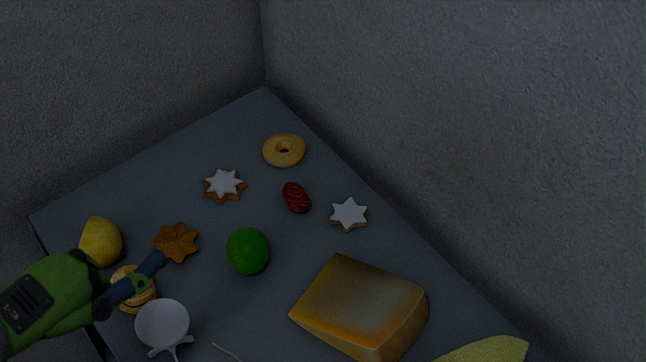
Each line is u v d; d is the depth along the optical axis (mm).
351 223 1011
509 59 734
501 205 869
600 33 622
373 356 866
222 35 1108
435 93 866
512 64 734
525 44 705
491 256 940
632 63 609
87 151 1078
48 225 1020
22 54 907
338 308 914
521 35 703
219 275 974
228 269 979
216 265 983
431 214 1012
